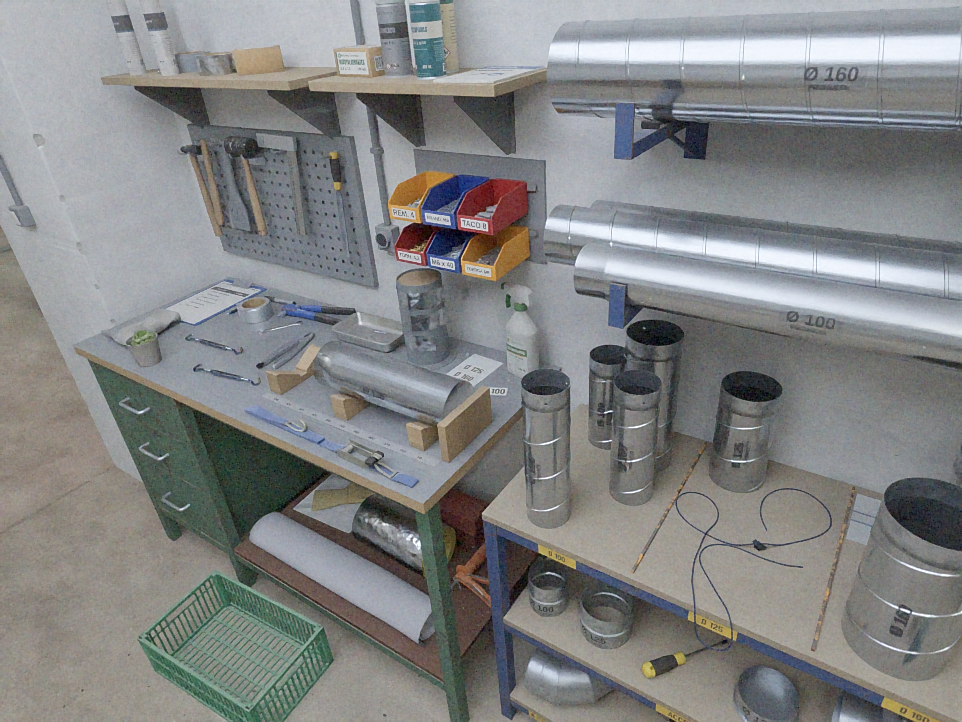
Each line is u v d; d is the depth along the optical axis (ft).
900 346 2.977
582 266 3.776
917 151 3.578
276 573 6.846
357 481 4.737
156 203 7.386
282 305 7.345
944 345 2.870
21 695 6.560
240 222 7.192
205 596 7.497
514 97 4.813
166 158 7.359
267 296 7.458
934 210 3.660
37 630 7.243
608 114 3.676
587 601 5.155
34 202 6.944
